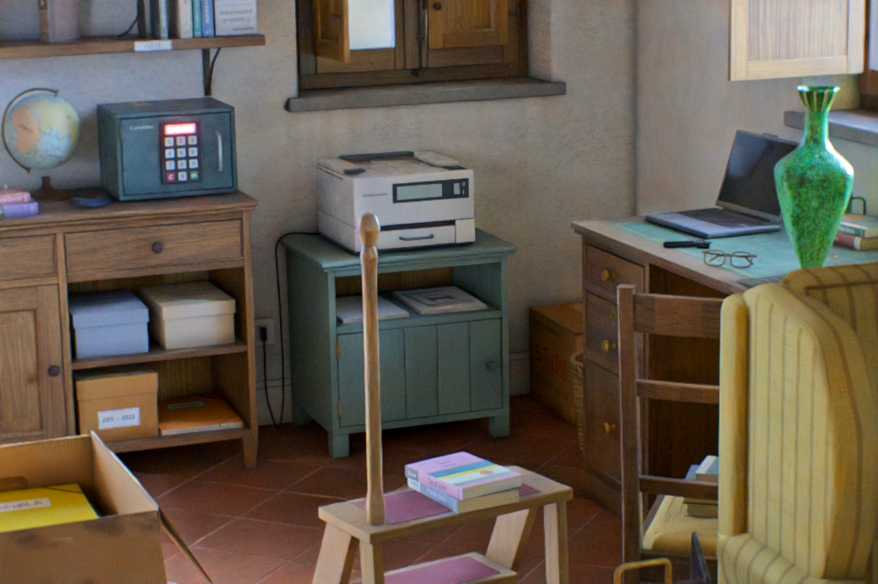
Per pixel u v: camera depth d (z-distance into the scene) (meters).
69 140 5.752
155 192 5.774
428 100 6.342
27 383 5.629
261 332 6.296
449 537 5.295
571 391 6.299
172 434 5.847
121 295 5.930
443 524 3.591
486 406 6.153
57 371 5.618
